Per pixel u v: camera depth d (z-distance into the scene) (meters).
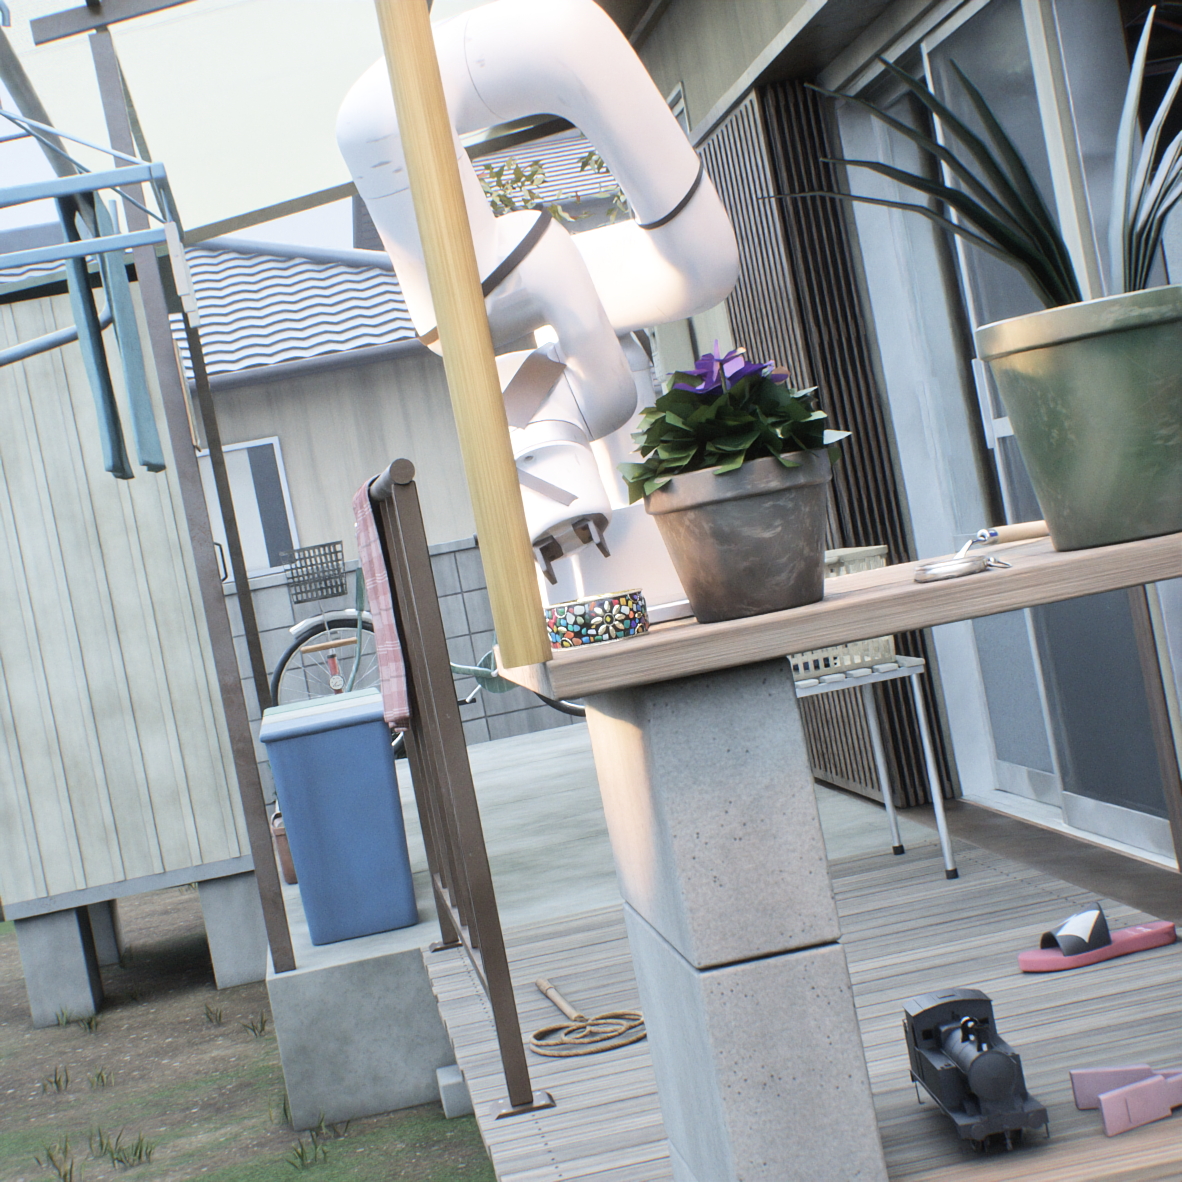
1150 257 1.804
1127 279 1.796
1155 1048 2.069
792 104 6.627
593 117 1.822
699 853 1.706
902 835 6.246
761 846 1.711
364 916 6.297
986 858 5.635
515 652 1.677
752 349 7.317
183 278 2.233
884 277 6.676
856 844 6.244
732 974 1.710
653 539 1.947
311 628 11.322
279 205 9.906
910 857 5.852
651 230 1.883
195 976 8.668
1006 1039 3.909
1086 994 4.110
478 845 4.051
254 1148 5.859
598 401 1.868
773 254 6.788
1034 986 4.244
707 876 1.707
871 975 4.591
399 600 4.943
